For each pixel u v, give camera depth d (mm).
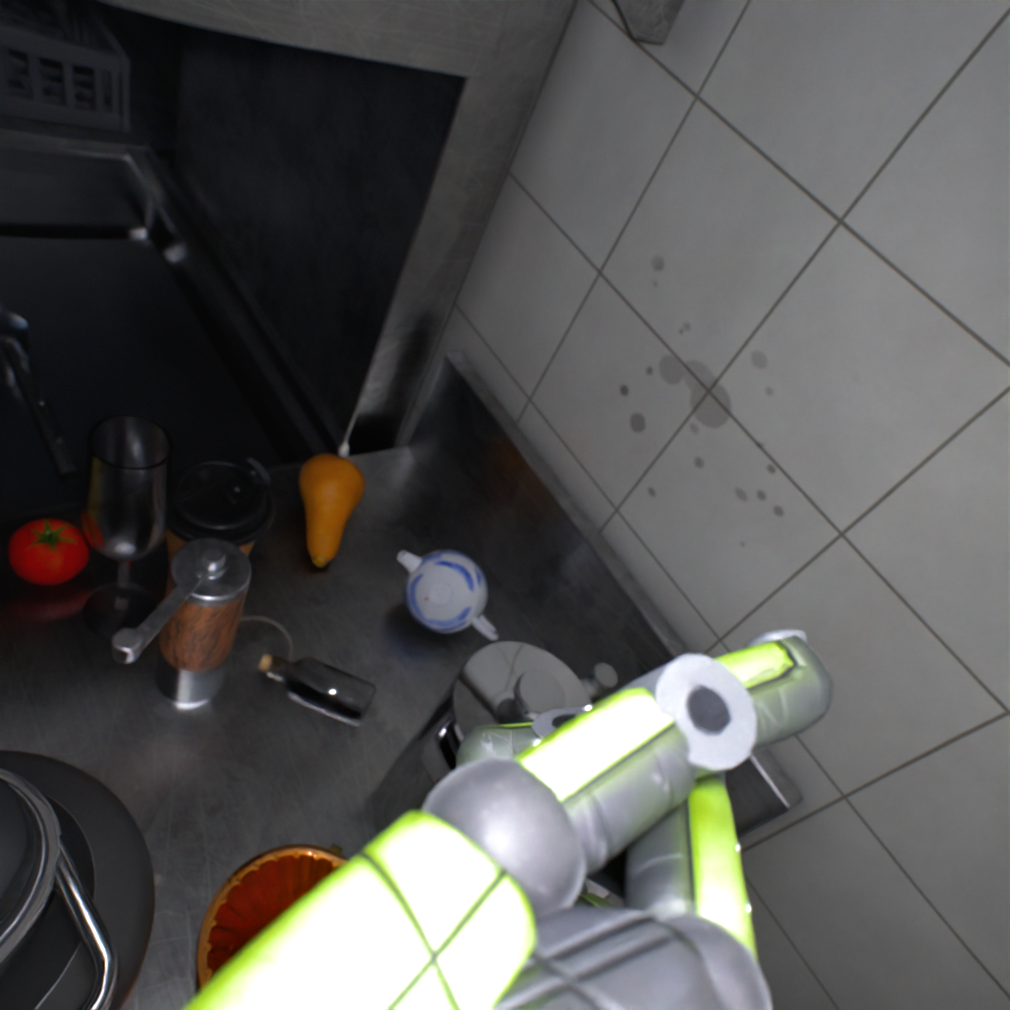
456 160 689
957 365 479
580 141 662
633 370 673
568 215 691
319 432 903
